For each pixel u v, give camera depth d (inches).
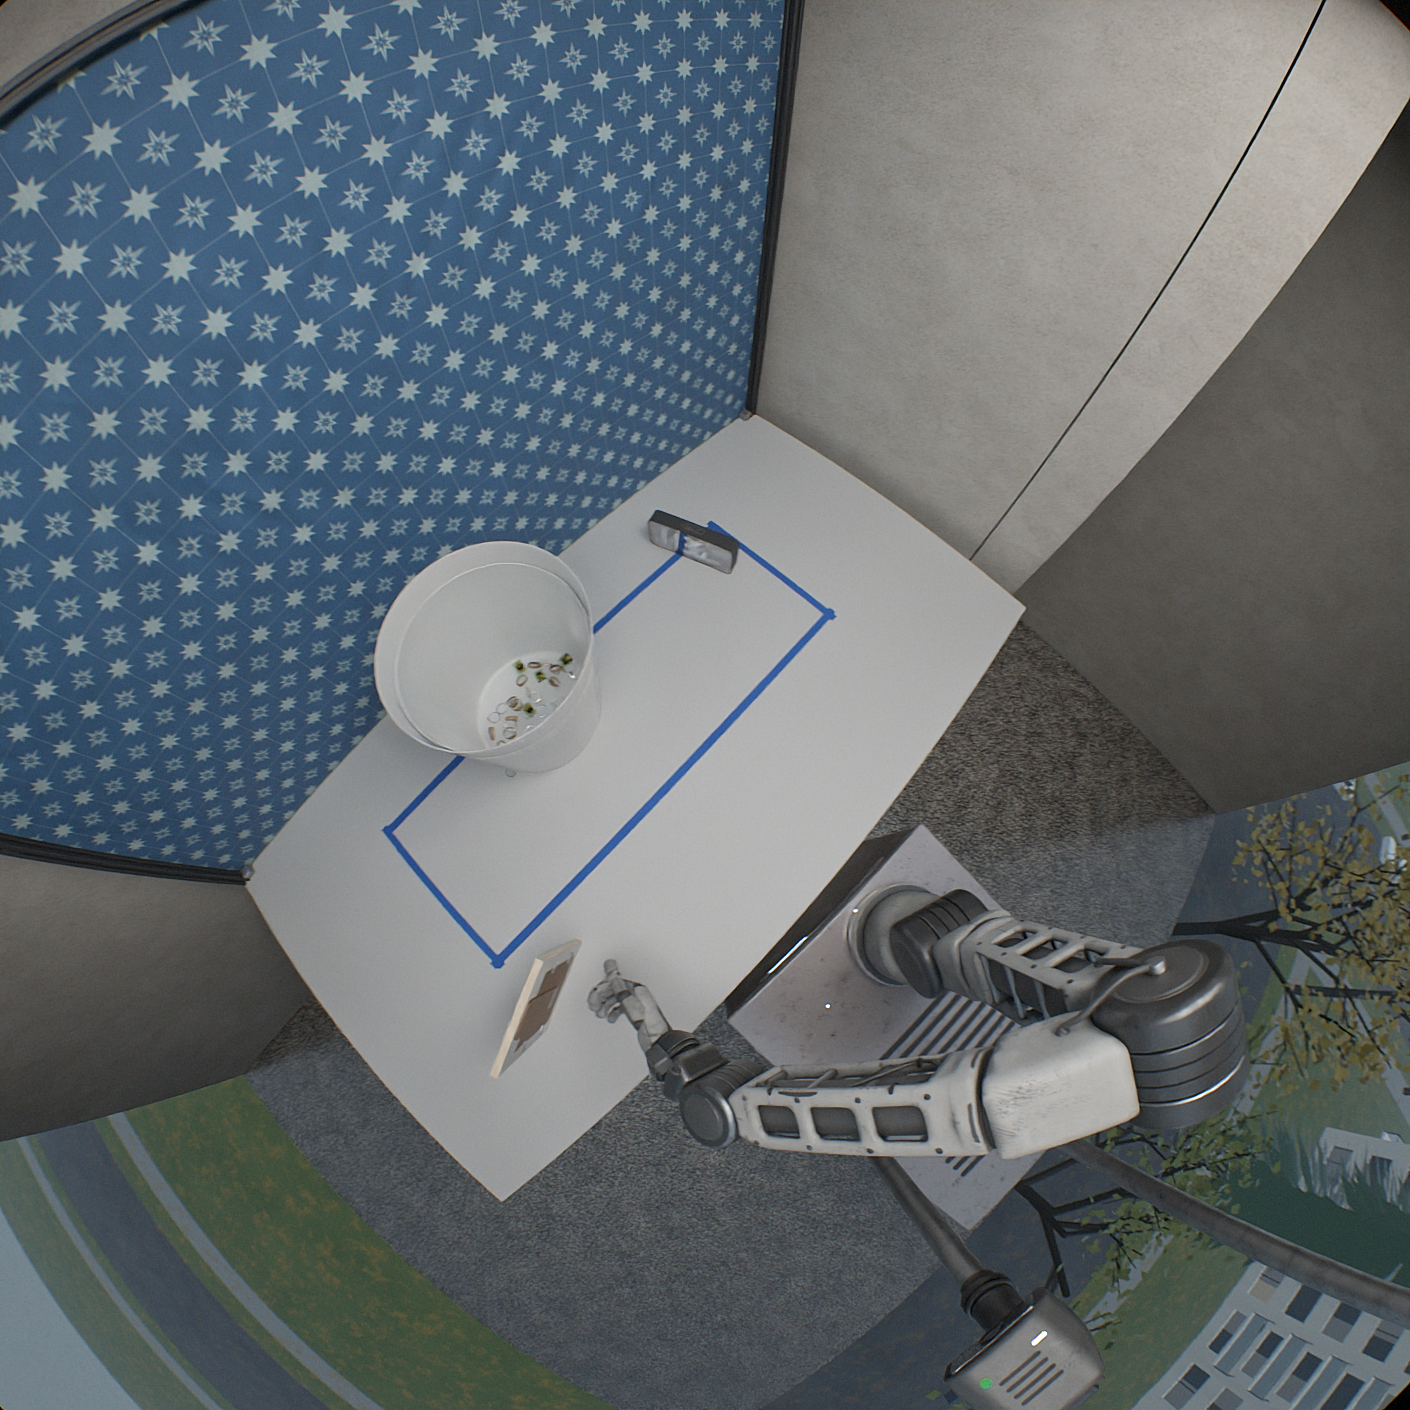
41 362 6.48
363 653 28.37
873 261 25.78
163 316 9.12
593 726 31.92
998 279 21.50
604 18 10.05
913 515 41.46
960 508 37.18
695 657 35.28
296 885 29.80
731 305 30.74
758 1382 35.54
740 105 17.29
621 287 23.51
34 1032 16.03
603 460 33.93
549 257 19.12
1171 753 62.37
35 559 9.63
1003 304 22.55
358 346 15.96
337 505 20.57
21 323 5.17
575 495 34.42
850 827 31.71
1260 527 33.53
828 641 35.75
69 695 13.24
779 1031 32.89
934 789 62.99
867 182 21.31
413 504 24.31
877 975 32.63
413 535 25.75
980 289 22.77
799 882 30.65
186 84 4.10
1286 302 18.54
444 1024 27.42
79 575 11.59
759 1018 33.21
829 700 34.37
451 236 15.10
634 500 39.59
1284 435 26.09
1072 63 9.10
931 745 33.40
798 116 19.61
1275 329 20.88
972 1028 32.47
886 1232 44.25
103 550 12.05
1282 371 22.70
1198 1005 8.23
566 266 20.16
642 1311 40.48
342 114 8.34
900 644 35.75
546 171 15.26
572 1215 45.52
